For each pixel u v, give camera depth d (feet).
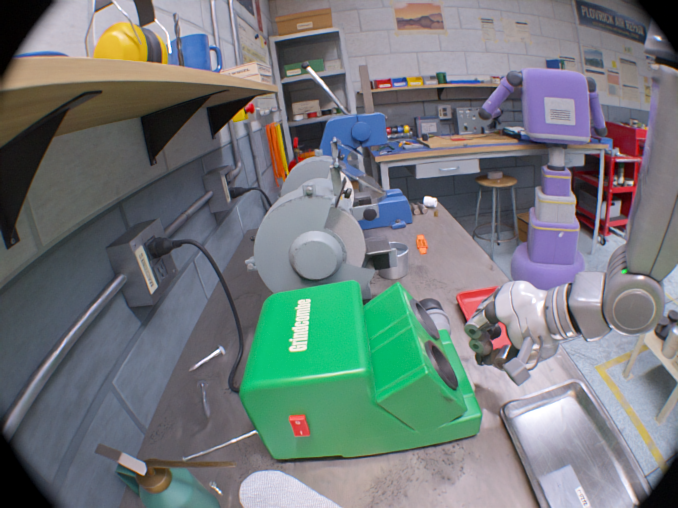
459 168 6.556
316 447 1.124
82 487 0.795
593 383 4.179
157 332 1.757
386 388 1.045
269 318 1.292
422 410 1.052
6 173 0.659
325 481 1.101
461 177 8.966
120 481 1.041
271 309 1.348
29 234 0.871
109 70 0.591
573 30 6.927
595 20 6.645
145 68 0.763
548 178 6.045
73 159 1.146
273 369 1.024
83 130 1.205
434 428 1.104
